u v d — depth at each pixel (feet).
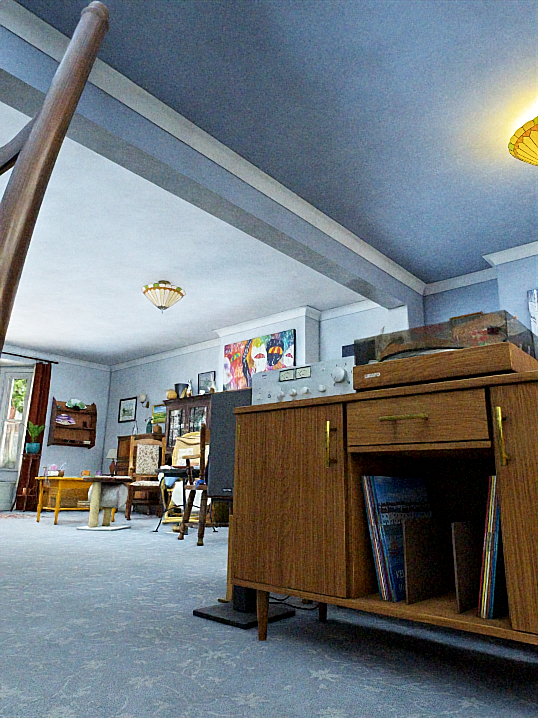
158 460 23.276
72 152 11.036
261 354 21.364
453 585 4.765
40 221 13.984
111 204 13.067
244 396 6.089
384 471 4.972
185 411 23.820
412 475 5.400
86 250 15.680
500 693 3.757
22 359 27.333
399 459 5.238
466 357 4.069
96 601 6.442
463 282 17.135
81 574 8.318
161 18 7.822
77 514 23.943
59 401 28.503
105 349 27.259
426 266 16.378
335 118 9.877
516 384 3.684
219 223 13.919
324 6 7.579
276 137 10.445
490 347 3.958
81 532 15.329
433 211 13.124
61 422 28.161
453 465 5.246
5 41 7.670
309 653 4.581
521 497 3.517
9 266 1.559
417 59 8.485
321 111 9.699
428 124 9.994
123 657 4.388
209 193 10.705
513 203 12.692
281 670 4.146
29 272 17.406
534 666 4.347
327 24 7.873
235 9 7.652
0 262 1.546
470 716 3.367
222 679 3.931
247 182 11.518
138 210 13.331
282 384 5.472
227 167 11.054
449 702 3.582
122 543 12.711
